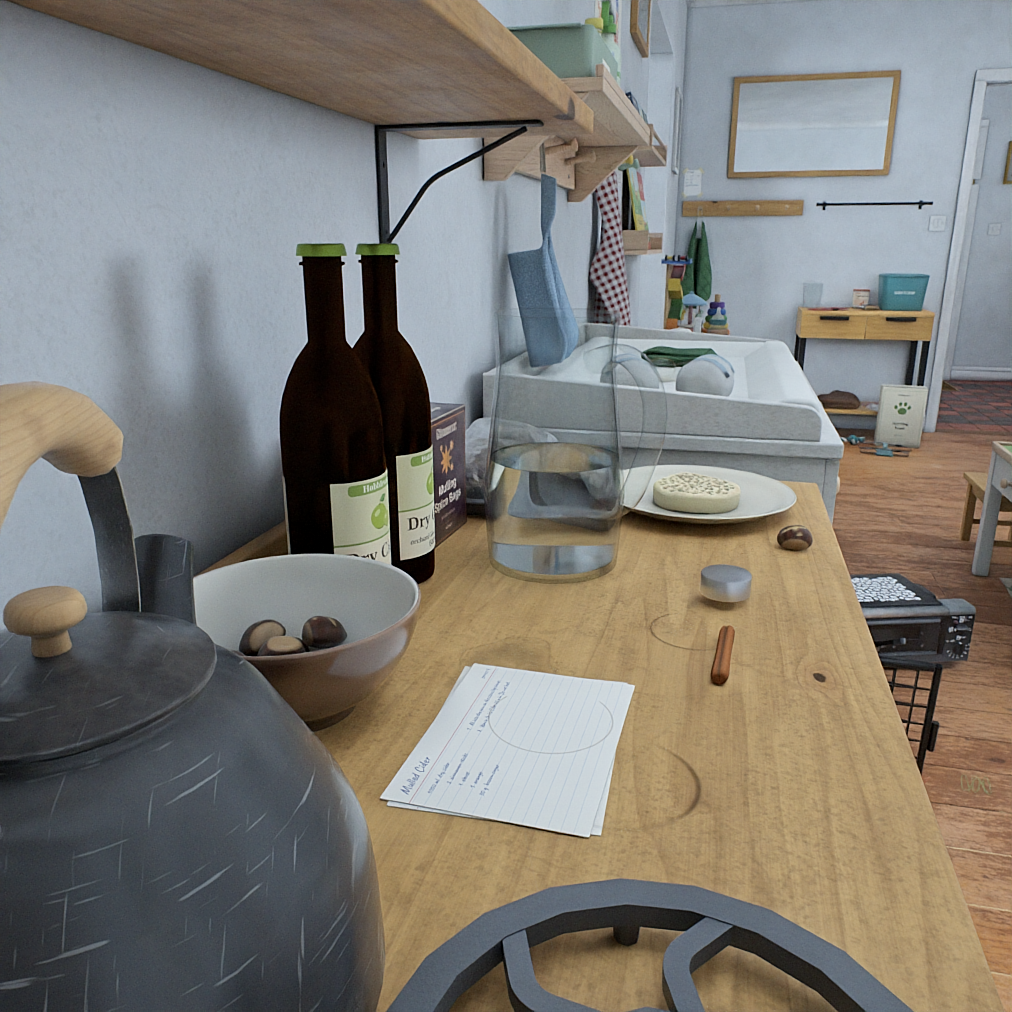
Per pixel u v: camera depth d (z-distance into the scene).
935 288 5.170
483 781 0.436
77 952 0.221
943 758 1.975
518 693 0.521
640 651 0.578
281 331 0.704
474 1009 0.308
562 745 0.467
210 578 0.529
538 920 0.319
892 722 0.492
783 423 1.148
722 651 0.558
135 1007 0.223
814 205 5.199
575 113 0.819
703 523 0.808
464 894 0.362
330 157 0.766
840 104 4.998
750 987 0.317
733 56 5.075
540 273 1.367
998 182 6.976
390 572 0.539
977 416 5.897
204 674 0.274
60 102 0.458
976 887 1.579
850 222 5.178
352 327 0.837
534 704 0.508
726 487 0.873
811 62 4.987
